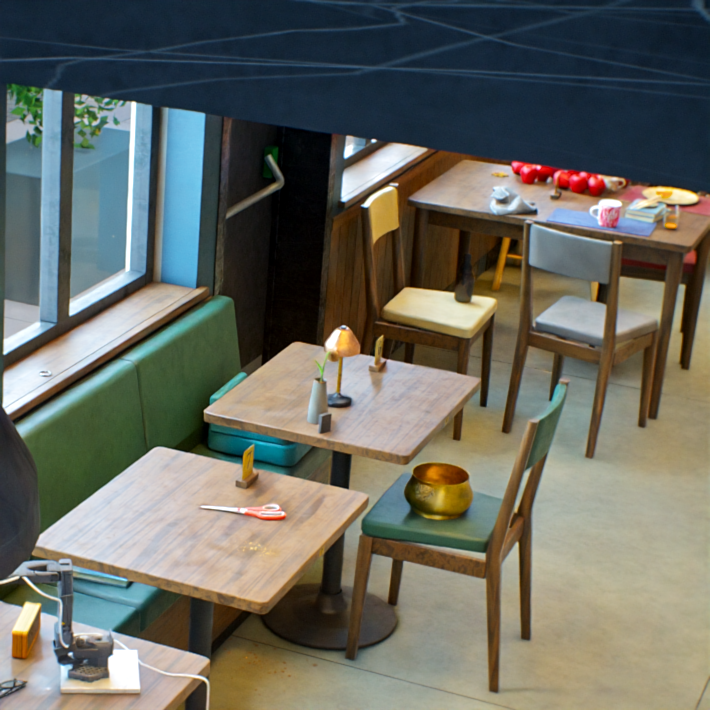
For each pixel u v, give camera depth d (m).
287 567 4.480
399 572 5.887
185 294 5.939
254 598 4.323
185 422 5.773
